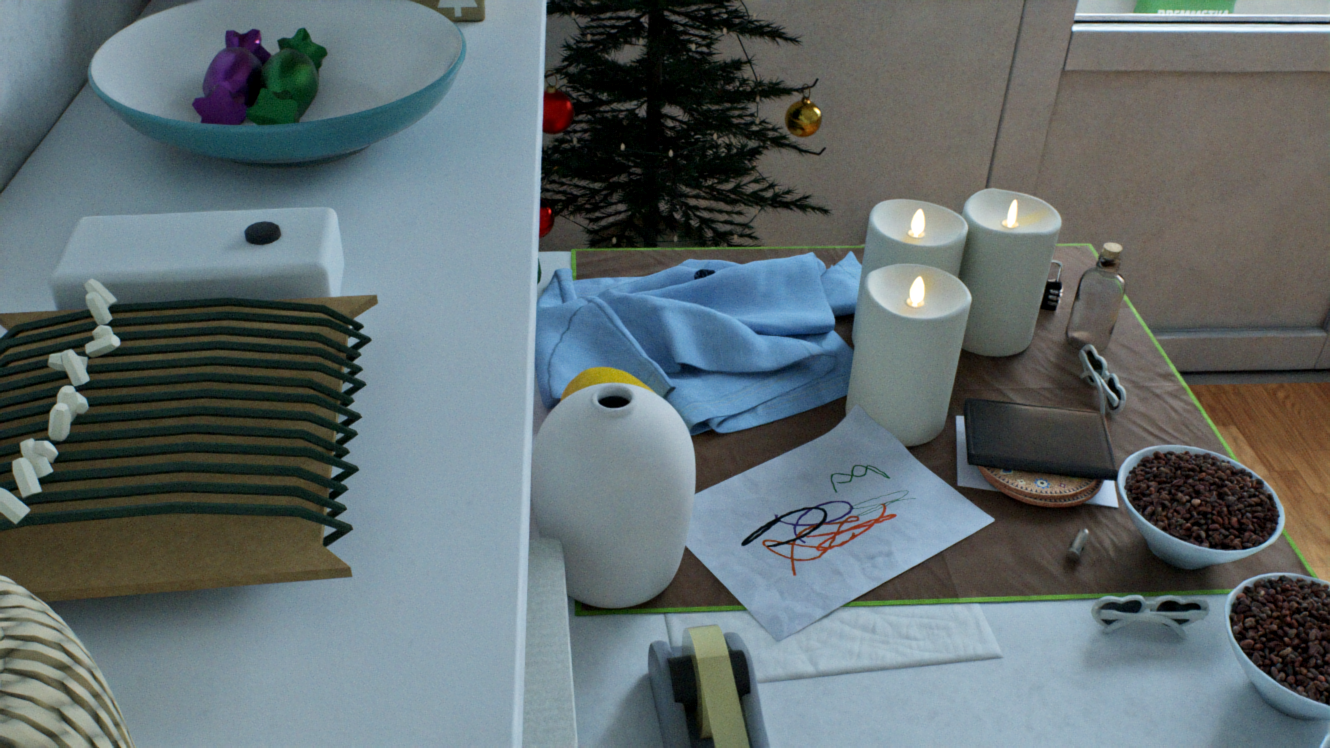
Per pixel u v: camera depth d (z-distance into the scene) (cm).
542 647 68.3
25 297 35.4
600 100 148.9
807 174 190.4
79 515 24.7
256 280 33.1
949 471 95.1
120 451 26.3
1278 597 77.9
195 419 28.9
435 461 30.1
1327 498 206.5
